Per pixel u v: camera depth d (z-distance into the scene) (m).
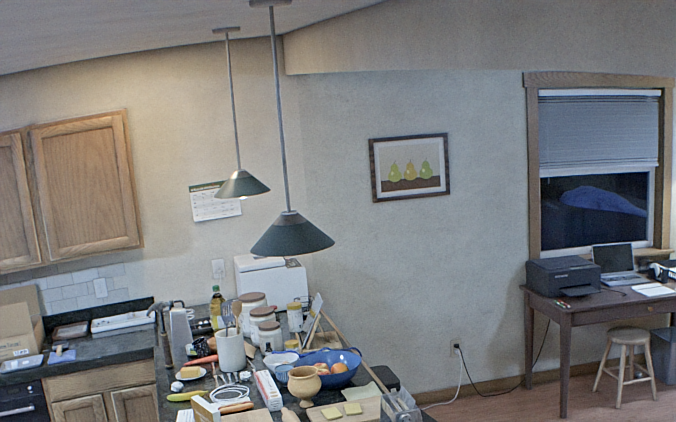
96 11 1.665
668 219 5.281
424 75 4.413
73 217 3.867
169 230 4.359
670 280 5.124
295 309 3.955
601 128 4.907
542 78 4.600
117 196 3.897
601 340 5.541
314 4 2.295
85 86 3.878
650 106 4.930
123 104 3.985
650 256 5.364
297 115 4.304
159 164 4.187
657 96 4.948
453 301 5.077
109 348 4.004
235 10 2.217
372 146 4.490
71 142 3.705
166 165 4.201
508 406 5.202
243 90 4.154
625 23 1.221
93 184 3.831
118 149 3.791
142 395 4.063
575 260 4.983
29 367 3.823
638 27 1.190
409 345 5.113
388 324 5.009
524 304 5.180
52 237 3.867
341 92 4.320
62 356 3.941
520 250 5.068
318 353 3.466
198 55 3.997
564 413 4.975
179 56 3.968
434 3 1.991
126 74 3.921
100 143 3.755
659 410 5.013
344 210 4.622
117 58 3.868
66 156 3.726
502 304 5.190
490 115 4.631
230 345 3.509
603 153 4.977
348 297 4.856
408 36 2.237
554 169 4.922
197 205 4.349
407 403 2.831
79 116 3.931
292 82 4.215
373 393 3.223
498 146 4.730
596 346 5.549
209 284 4.562
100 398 3.997
